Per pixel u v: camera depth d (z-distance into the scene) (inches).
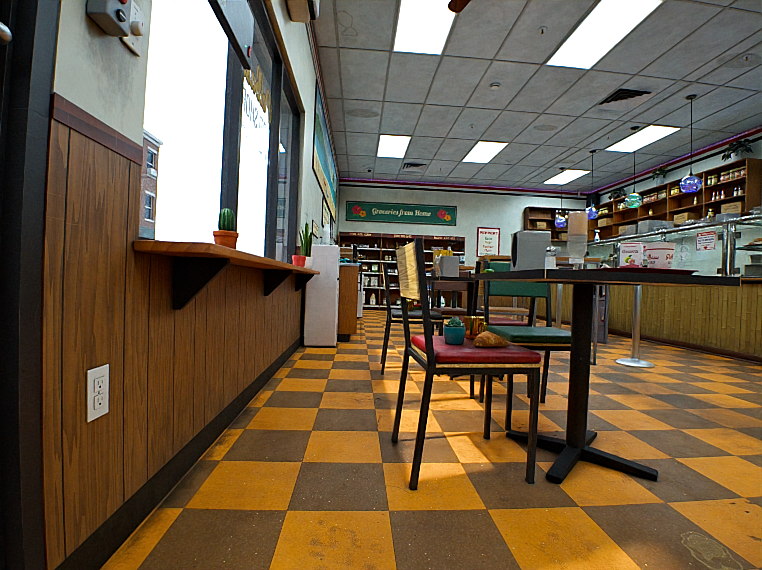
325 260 150.70
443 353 48.77
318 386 95.33
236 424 68.11
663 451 61.36
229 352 67.09
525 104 210.99
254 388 84.38
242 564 34.11
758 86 174.87
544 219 385.44
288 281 122.40
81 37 28.16
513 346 55.07
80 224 29.47
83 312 30.19
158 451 42.80
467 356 49.04
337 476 51.24
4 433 24.16
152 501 41.33
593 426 72.72
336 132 263.15
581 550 37.32
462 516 42.99
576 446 58.10
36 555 25.38
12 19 23.59
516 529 40.73
